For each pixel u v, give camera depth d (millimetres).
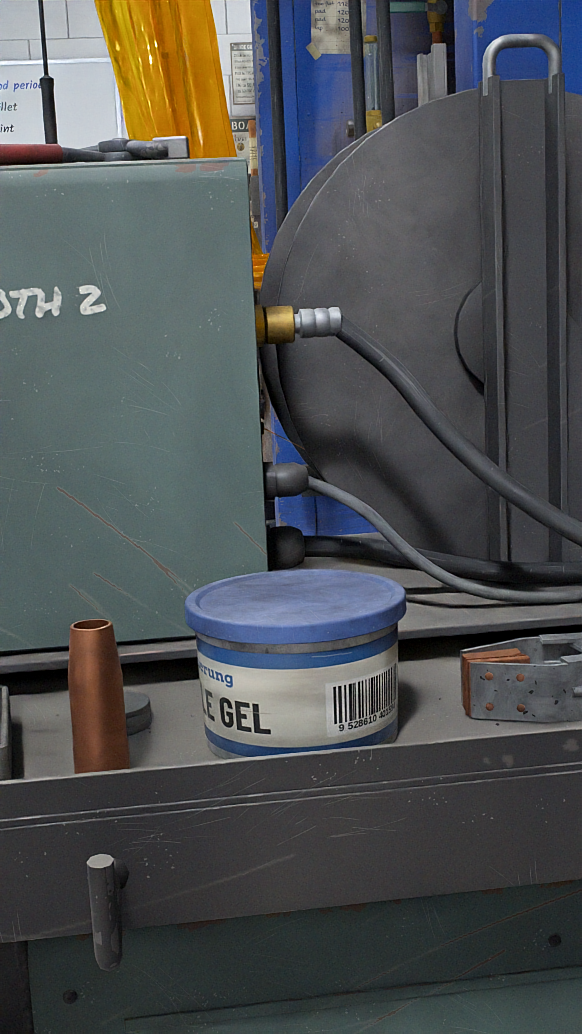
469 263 814
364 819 573
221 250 684
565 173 771
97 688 570
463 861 583
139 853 561
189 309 687
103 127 6778
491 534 824
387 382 820
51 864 557
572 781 583
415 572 854
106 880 478
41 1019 639
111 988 641
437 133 797
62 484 695
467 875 584
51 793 551
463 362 820
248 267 688
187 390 695
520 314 807
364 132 1324
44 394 685
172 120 6800
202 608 607
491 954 666
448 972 664
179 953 642
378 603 601
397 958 659
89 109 6753
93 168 671
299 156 2487
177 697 697
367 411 822
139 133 6819
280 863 571
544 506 722
